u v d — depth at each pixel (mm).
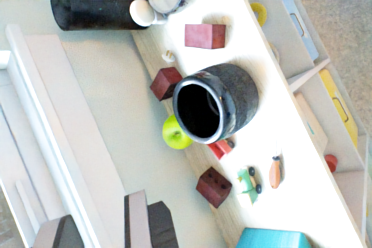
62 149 412
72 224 68
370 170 742
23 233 422
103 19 475
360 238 399
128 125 558
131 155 535
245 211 542
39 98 416
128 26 541
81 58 535
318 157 400
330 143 659
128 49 643
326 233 426
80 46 544
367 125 877
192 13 495
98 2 455
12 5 471
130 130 557
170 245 60
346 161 644
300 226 457
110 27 508
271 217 498
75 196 414
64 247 60
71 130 453
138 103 601
